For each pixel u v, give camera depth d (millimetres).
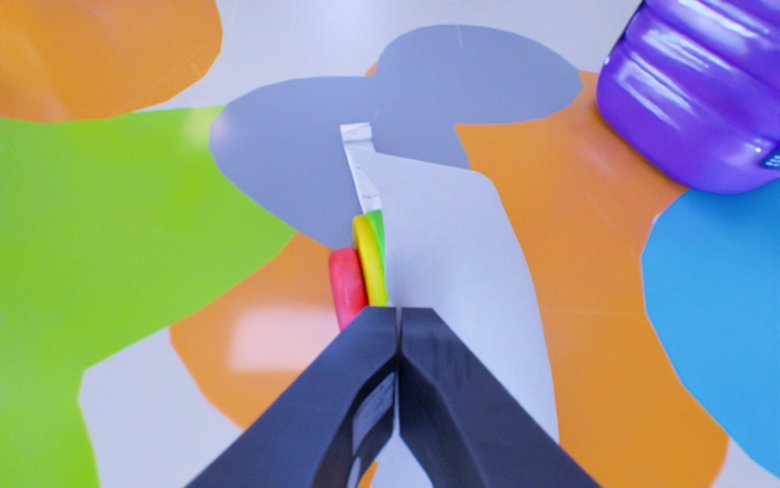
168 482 127
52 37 278
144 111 238
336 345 76
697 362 167
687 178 221
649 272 195
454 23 343
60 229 182
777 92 169
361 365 70
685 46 198
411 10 352
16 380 142
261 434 53
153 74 261
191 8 321
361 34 317
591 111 277
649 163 247
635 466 141
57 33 282
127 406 139
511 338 126
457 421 57
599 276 191
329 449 52
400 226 103
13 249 174
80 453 130
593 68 314
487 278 124
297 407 59
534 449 52
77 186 198
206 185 206
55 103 236
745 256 206
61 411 137
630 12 389
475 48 319
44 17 294
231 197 202
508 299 131
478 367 70
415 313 90
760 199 235
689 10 190
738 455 146
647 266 197
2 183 196
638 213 219
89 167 207
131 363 148
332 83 272
